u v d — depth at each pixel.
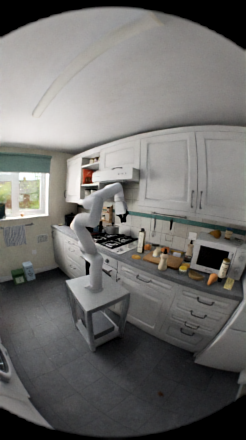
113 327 1.031
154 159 1.128
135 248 1.413
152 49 0.220
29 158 1.741
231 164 0.668
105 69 0.419
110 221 2.005
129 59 0.324
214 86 0.345
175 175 1.019
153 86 0.549
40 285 1.835
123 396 0.368
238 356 0.300
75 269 1.847
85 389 0.423
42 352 0.725
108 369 0.667
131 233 1.808
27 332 0.910
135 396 0.359
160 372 0.587
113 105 0.848
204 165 0.828
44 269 2.276
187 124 0.963
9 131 1.000
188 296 0.780
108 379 0.554
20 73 0.284
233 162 0.652
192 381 0.381
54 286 1.886
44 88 0.518
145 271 1.011
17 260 1.870
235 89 0.262
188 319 0.758
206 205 0.873
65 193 2.337
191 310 0.746
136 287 1.105
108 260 1.305
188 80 0.394
